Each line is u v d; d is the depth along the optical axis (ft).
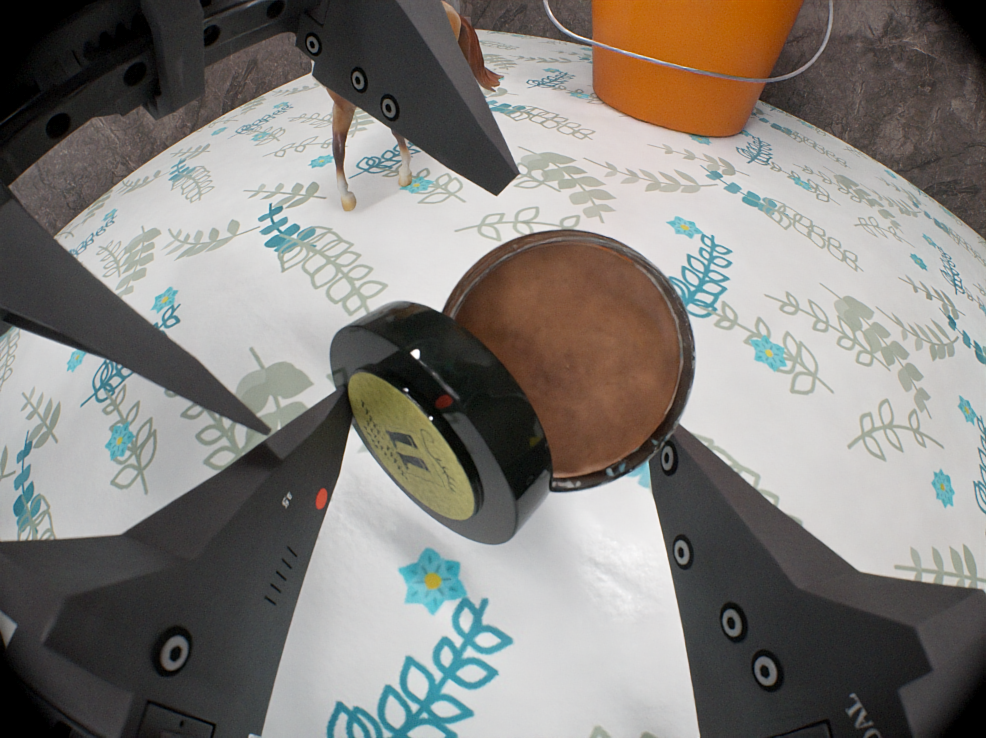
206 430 0.550
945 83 0.785
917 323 0.686
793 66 1.256
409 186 0.903
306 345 0.641
